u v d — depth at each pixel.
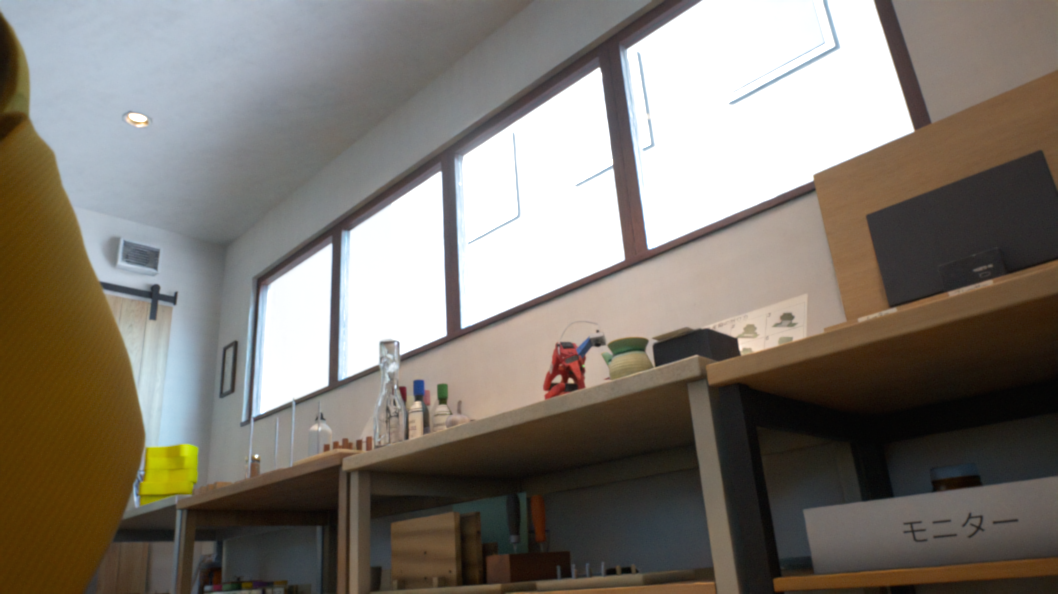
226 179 3.683
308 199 3.704
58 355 0.335
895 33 1.701
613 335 2.093
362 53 2.885
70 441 0.324
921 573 0.865
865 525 0.963
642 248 2.121
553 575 1.543
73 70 2.834
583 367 1.794
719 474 1.084
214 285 4.258
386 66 2.970
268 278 3.932
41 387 0.323
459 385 2.540
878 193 1.580
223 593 2.263
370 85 3.076
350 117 3.276
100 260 3.825
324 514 2.847
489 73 2.796
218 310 4.231
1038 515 0.834
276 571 3.180
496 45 2.802
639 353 1.293
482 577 1.574
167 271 4.075
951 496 0.901
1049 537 0.822
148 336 3.846
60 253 0.355
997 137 1.428
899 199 1.545
